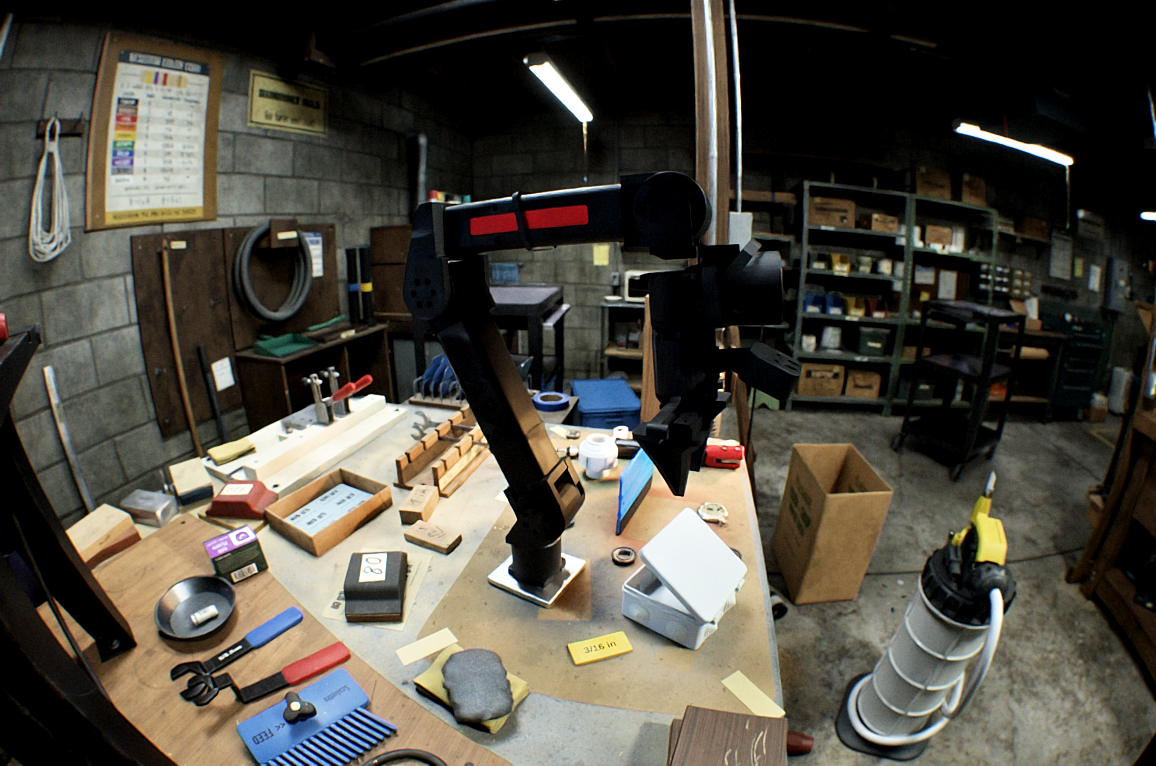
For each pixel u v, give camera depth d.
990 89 1.485
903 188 2.994
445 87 3.380
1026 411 3.016
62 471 0.908
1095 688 0.481
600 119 3.690
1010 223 2.695
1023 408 3.095
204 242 1.561
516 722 0.321
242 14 1.477
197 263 1.539
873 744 0.785
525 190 4.009
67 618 0.247
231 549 0.417
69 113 0.778
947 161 2.948
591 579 0.521
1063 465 1.983
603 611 0.466
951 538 0.817
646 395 0.975
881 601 1.385
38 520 0.209
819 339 3.664
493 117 3.915
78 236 0.962
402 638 0.411
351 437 0.858
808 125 3.251
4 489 0.164
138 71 1.018
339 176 2.405
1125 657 0.473
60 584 0.220
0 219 0.597
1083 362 2.445
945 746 0.680
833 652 1.201
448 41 1.748
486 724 0.305
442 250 0.435
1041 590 1.097
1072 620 0.847
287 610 0.392
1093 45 0.808
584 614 0.462
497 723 0.313
